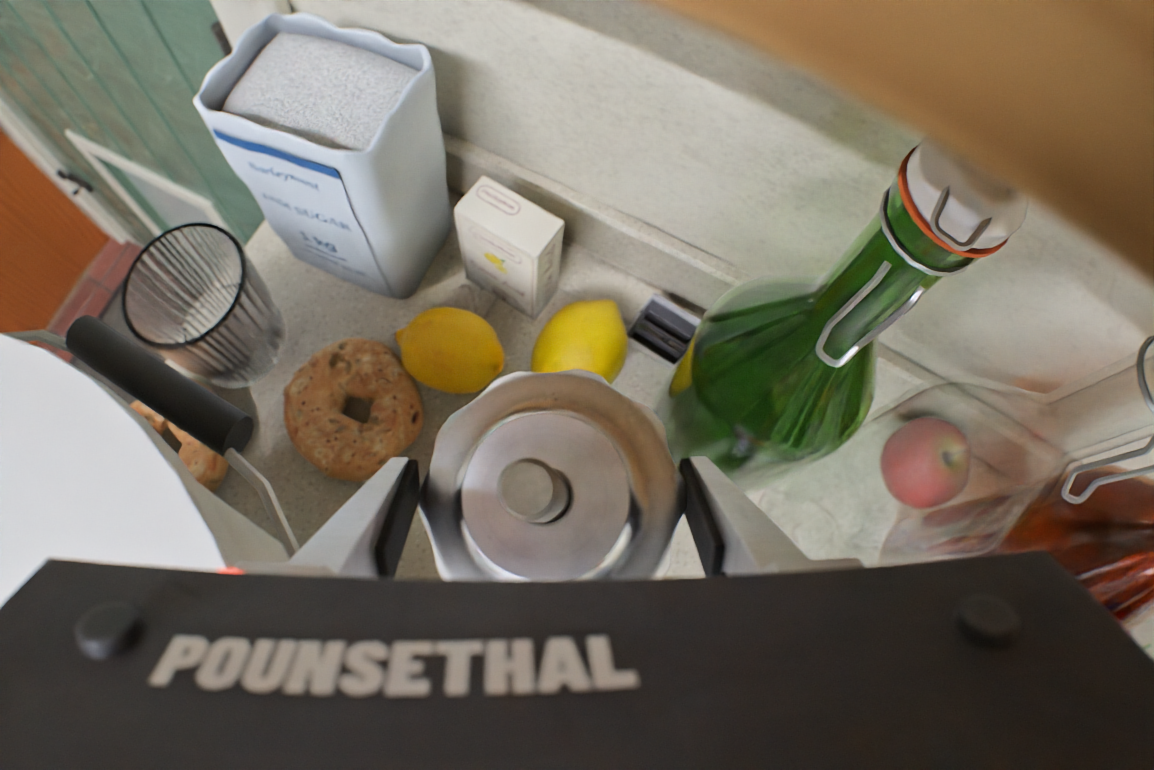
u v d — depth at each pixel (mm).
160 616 54
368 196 326
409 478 127
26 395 162
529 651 54
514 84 371
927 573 63
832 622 57
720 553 108
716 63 292
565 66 339
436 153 377
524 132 410
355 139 316
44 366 166
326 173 311
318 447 393
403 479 127
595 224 442
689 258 428
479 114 413
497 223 378
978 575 62
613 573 124
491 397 133
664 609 59
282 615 56
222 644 52
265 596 59
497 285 442
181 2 431
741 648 54
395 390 411
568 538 119
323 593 60
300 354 442
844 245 360
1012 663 50
